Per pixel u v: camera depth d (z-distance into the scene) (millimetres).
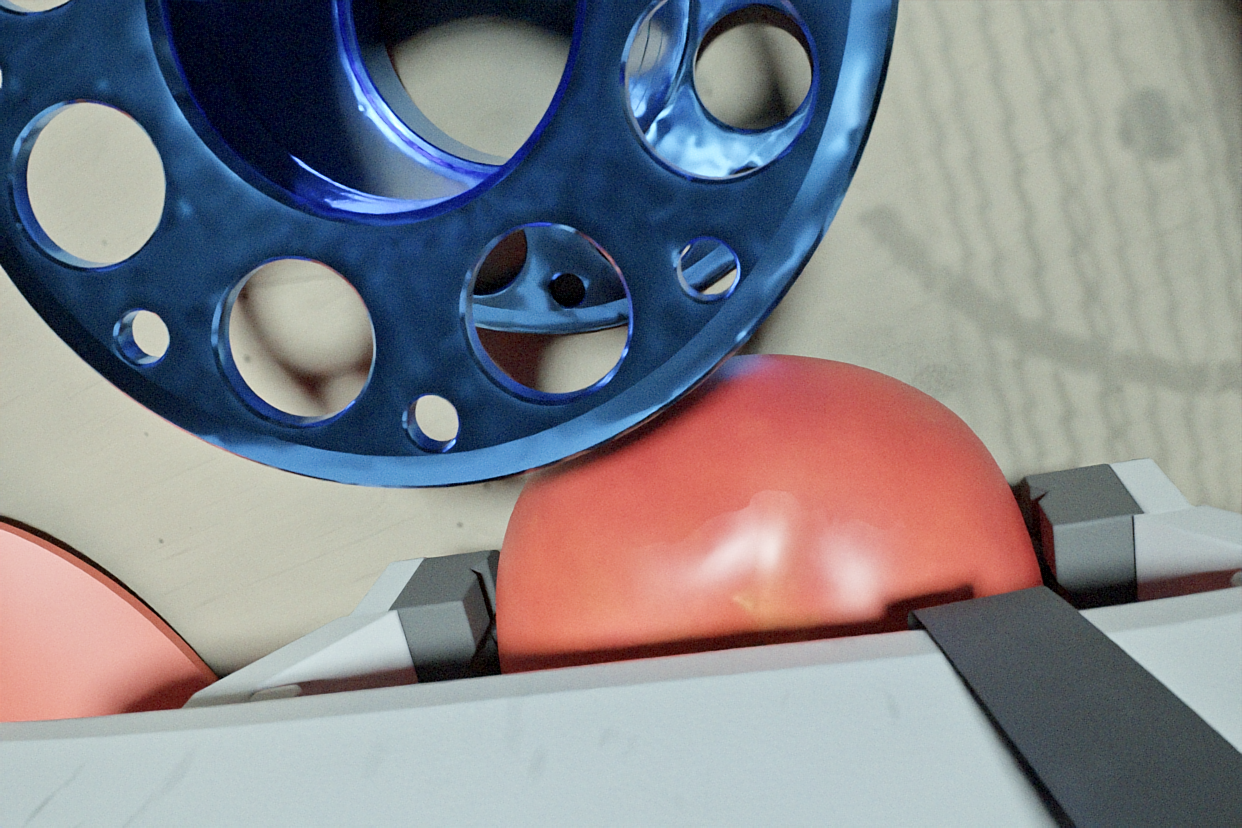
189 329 99
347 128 125
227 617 187
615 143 87
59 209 166
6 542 177
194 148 95
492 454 96
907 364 149
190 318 99
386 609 126
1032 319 143
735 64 140
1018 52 133
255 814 76
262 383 169
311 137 115
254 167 97
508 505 168
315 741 83
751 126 142
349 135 124
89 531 186
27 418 181
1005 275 142
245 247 97
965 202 140
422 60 147
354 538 176
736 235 86
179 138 95
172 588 187
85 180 163
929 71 135
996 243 141
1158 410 144
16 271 99
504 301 153
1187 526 101
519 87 146
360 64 134
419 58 147
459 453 97
